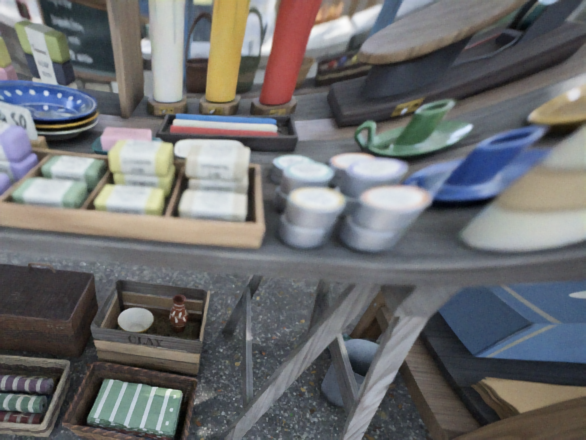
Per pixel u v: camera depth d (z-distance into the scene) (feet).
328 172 1.391
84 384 3.394
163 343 3.589
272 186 1.703
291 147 2.010
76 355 4.090
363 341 3.503
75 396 3.255
